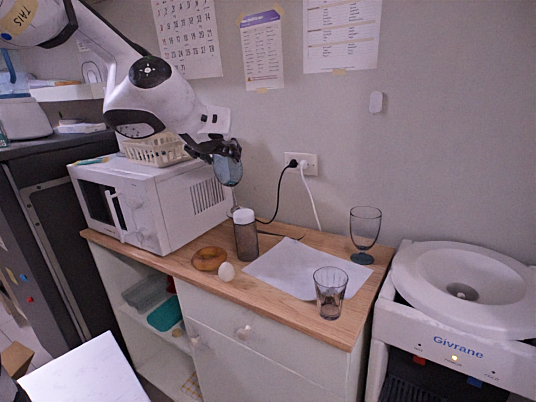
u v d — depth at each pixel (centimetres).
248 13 87.3
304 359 67.0
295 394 74.4
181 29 102.4
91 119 157.5
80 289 119.3
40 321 131.9
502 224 72.3
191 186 91.6
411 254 70.8
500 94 63.3
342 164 89.1
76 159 109.7
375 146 81.8
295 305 66.8
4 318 193.4
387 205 86.3
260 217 116.5
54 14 38.4
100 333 130.1
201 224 98.1
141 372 140.2
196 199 94.6
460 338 52.8
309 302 67.4
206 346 91.4
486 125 66.6
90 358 60.2
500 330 49.7
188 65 106.8
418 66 69.4
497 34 60.1
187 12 98.4
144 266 134.9
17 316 194.4
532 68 59.2
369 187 87.2
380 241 91.9
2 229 103.8
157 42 111.2
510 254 73.8
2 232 105.6
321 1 75.4
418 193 80.3
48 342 141.7
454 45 64.4
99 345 63.2
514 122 63.8
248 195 115.5
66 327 117.2
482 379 53.4
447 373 69.8
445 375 70.3
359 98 79.3
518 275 61.0
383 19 69.7
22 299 135.8
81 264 117.9
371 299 67.0
